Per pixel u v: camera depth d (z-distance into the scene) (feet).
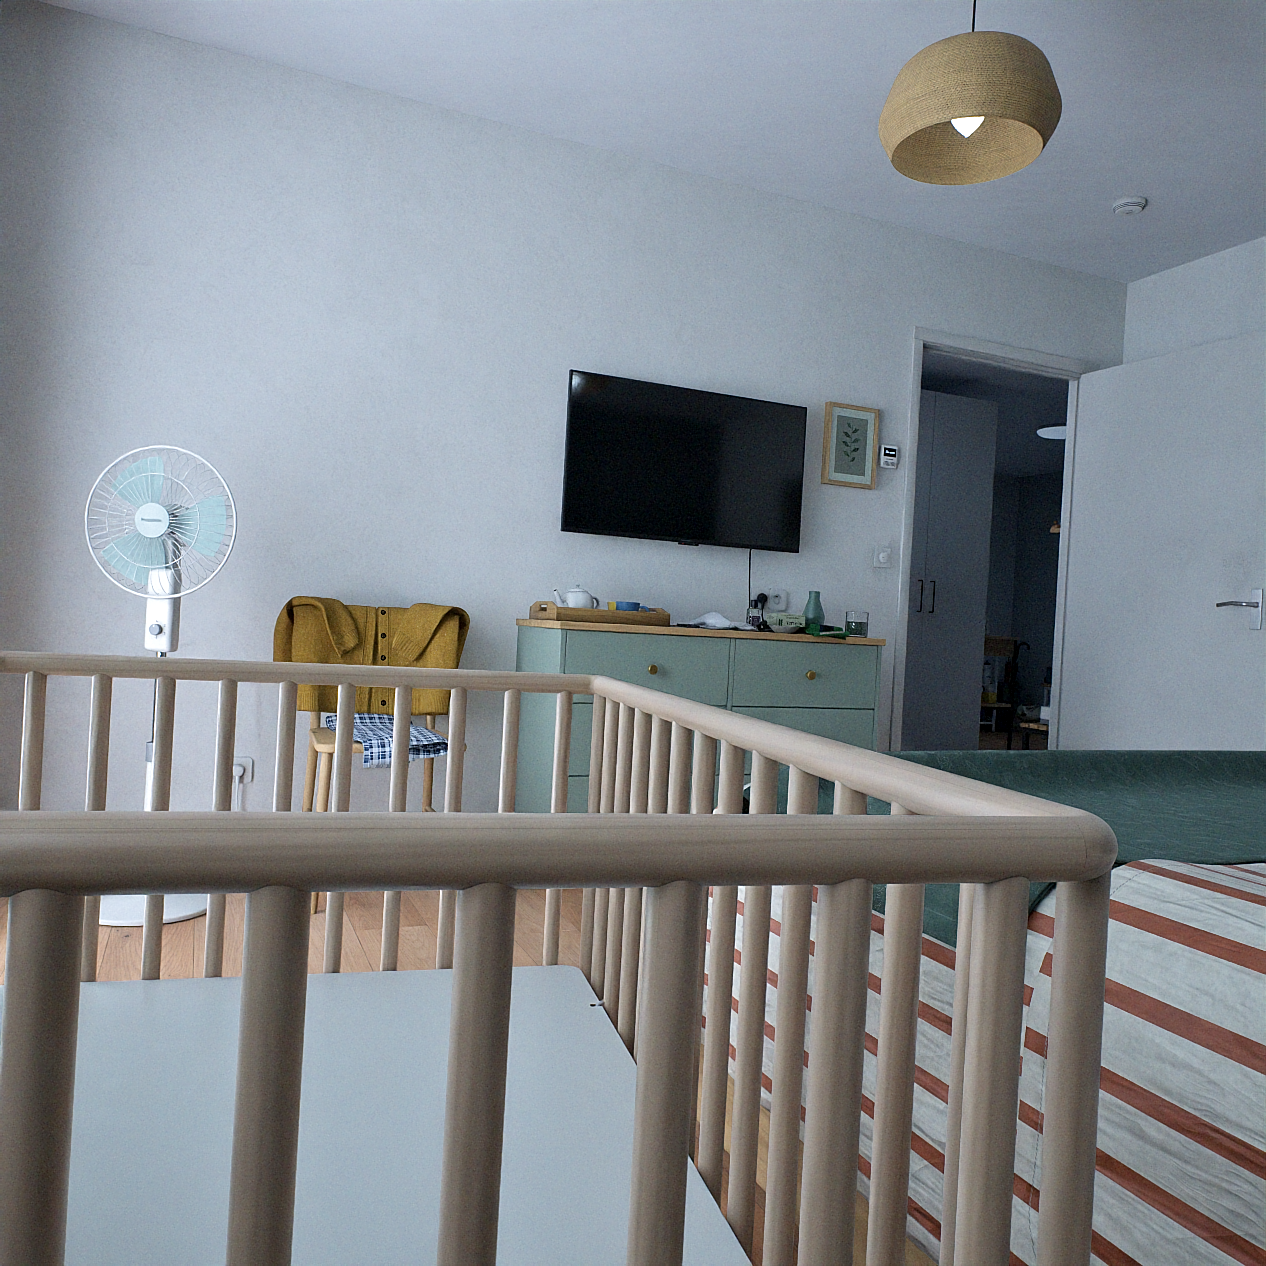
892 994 1.933
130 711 9.847
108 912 8.291
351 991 4.104
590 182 11.590
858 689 11.449
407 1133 3.012
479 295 11.110
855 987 1.311
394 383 10.769
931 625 20.287
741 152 11.538
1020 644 31.404
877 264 13.207
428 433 10.928
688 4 8.868
